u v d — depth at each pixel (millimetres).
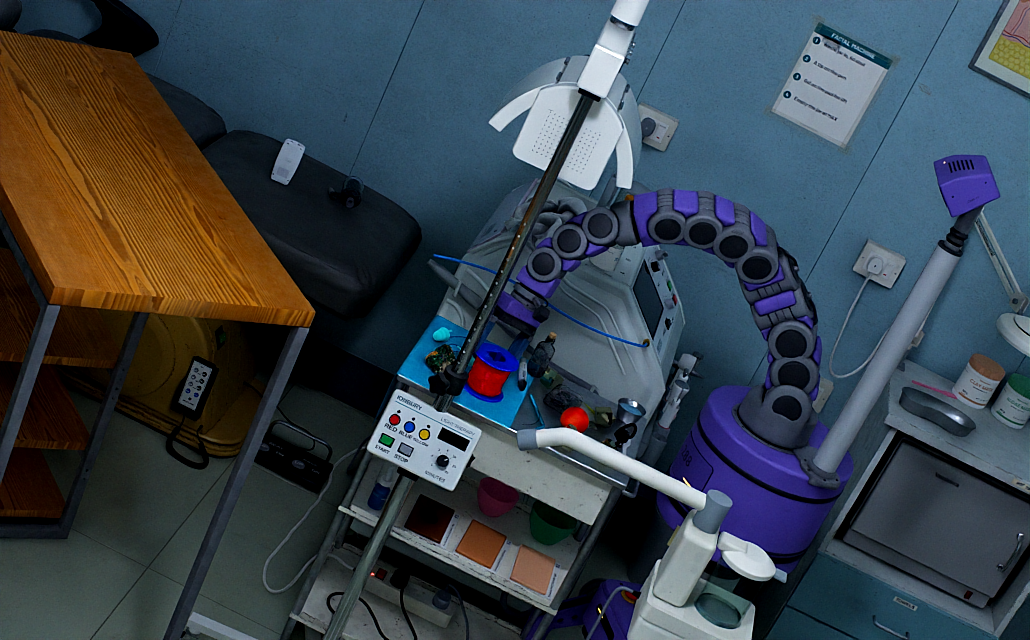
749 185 4464
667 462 4783
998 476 4152
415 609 3838
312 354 4862
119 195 3141
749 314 4588
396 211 4439
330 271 4040
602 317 3837
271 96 4624
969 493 4249
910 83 4292
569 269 3435
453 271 4703
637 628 3011
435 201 4642
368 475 3688
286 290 3093
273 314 3023
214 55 4613
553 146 3191
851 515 4394
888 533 4328
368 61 4539
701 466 3564
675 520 3613
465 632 3864
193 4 4573
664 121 4410
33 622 3545
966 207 3194
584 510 3466
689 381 4686
